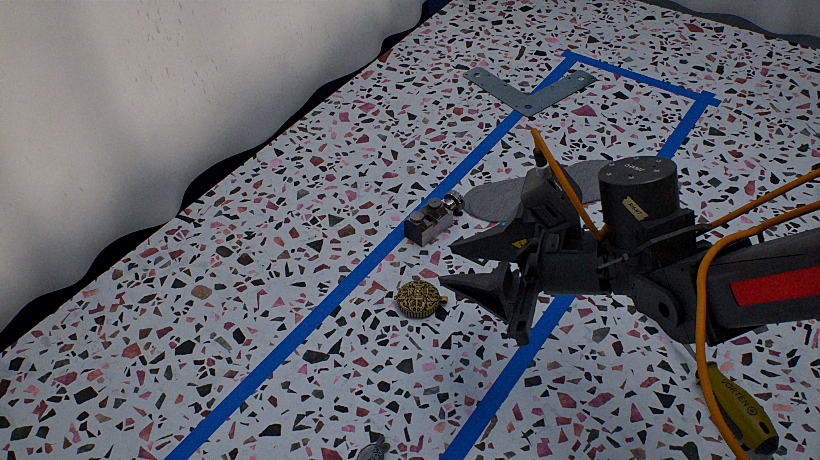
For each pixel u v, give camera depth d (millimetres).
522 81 1218
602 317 879
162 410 816
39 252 897
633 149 1088
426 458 763
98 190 945
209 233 1003
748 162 1058
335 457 768
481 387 819
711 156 1070
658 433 772
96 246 977
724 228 971
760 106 1146
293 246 980
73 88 852
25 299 925
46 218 879
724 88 1182
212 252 978
